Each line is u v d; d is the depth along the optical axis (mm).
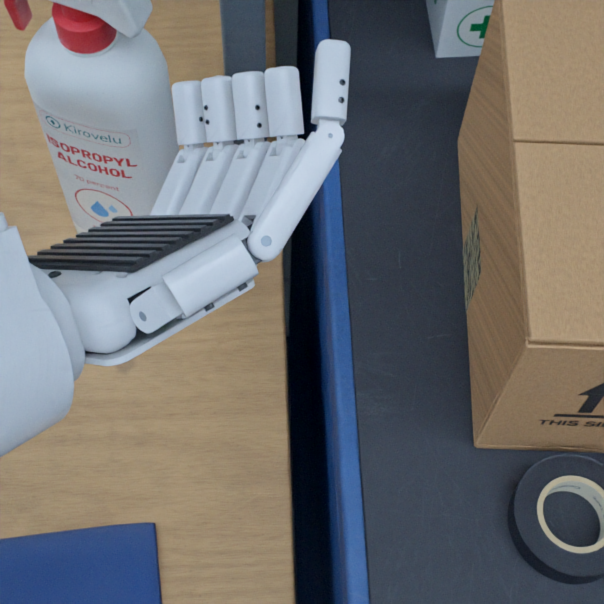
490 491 588
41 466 674
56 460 677
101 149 629
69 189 690
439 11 721
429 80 732
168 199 463
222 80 454
